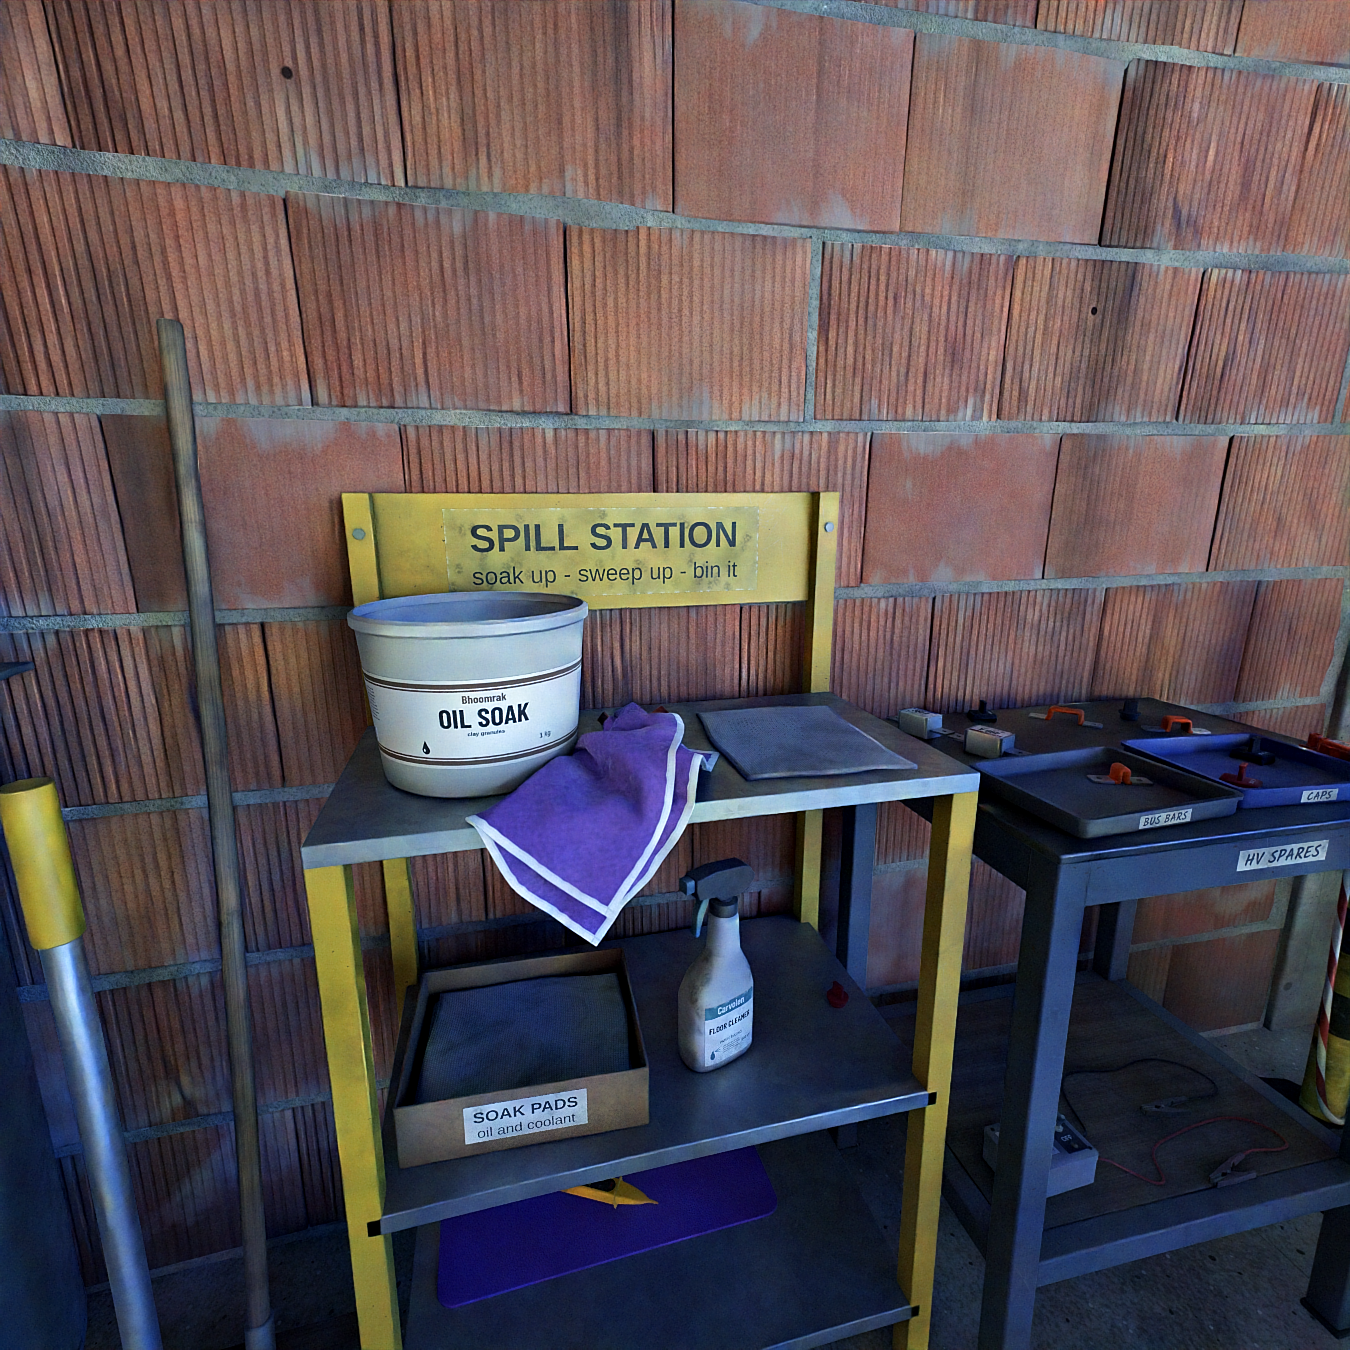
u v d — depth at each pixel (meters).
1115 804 0.802
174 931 0.979
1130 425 1.156
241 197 0.814
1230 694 1.341
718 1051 0.856
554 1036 0.858
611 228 0.907
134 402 0.832
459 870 1.057
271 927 1.010
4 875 0.914
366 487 0.908
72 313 0.802
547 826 0.634
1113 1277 1.079
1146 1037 1.189
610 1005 0.907
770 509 1.011
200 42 0.777
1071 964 0.742
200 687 0.831
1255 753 0.927
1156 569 1.234
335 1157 1.117
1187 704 1.322
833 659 1.128
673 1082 0.848
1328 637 1.363
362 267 0.853
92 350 0.814
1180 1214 0.904
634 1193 1.027
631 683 1.055
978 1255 1.105
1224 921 1.479
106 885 0.946
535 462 0.949
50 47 0.754
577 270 0.909
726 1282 0.935
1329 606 1.345
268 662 0.939
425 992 0.922
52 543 0.844
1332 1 1.070
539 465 0.951
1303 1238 1.142
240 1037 0.867
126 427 0.836
